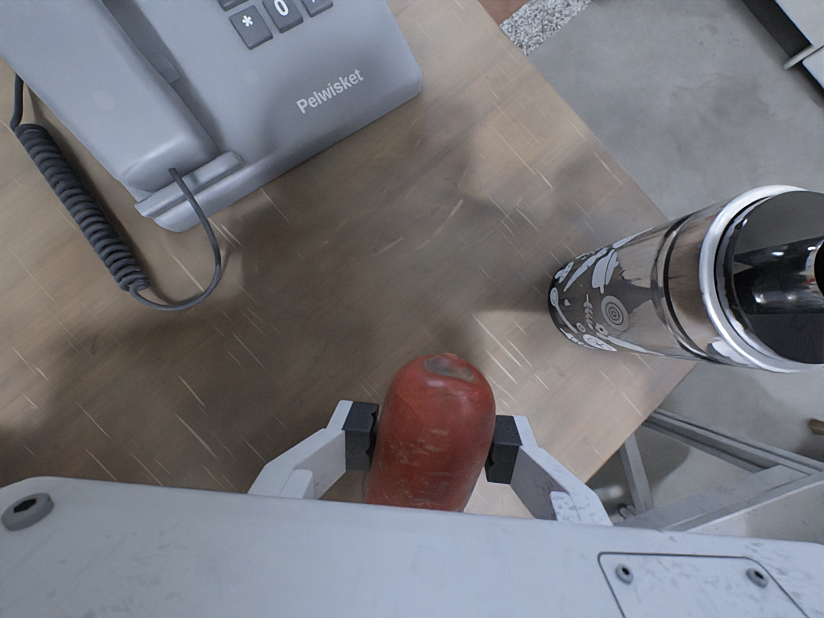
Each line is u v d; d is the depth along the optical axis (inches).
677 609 2.18
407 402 3.52
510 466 4.12
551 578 2.30
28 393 7.24
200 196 7.10
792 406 42.06
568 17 42.22
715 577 2.40
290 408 7.75
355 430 3.99
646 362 8.69
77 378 7.35
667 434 27.26
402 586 2.17
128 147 5.66
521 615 2.08
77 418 7.31
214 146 6.73
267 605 2.02
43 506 2.37
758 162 43.68
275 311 7.85
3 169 7.46
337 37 7.19
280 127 7.23
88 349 7.41
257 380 7.72
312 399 7.81
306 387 7.82
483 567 2.32
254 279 7.85
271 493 3.04
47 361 7.32
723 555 2.56
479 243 8.44
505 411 8.25
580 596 2.21
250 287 7.83
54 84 5.17
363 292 8.08
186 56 6.58
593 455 8.40
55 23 5.00
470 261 8.39
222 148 7.03
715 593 2.30
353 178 8.22
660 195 42.01
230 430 7.60
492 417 3.73
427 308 8.21
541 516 3.75
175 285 7.67
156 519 2.44
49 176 7.07
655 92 42.80
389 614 2.03
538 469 3.71
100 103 5.40
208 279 7.75
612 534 2.67
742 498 17.11
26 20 4.90
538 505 3.77
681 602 2.23
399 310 8.14
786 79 44.87
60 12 4.98
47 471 7.19
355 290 8.06
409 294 8.19
